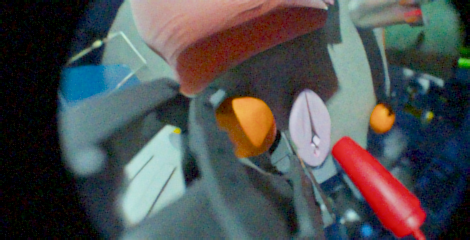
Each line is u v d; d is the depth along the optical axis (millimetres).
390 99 153
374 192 64
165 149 78
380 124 124
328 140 137
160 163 61
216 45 55
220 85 106
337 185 2449
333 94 127
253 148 83
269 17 53
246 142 79
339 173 2042
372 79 125
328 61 108
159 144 78
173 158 76
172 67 53
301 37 95
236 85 108
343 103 135
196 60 55
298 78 113
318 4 52
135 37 51
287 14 53
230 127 75
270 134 89
